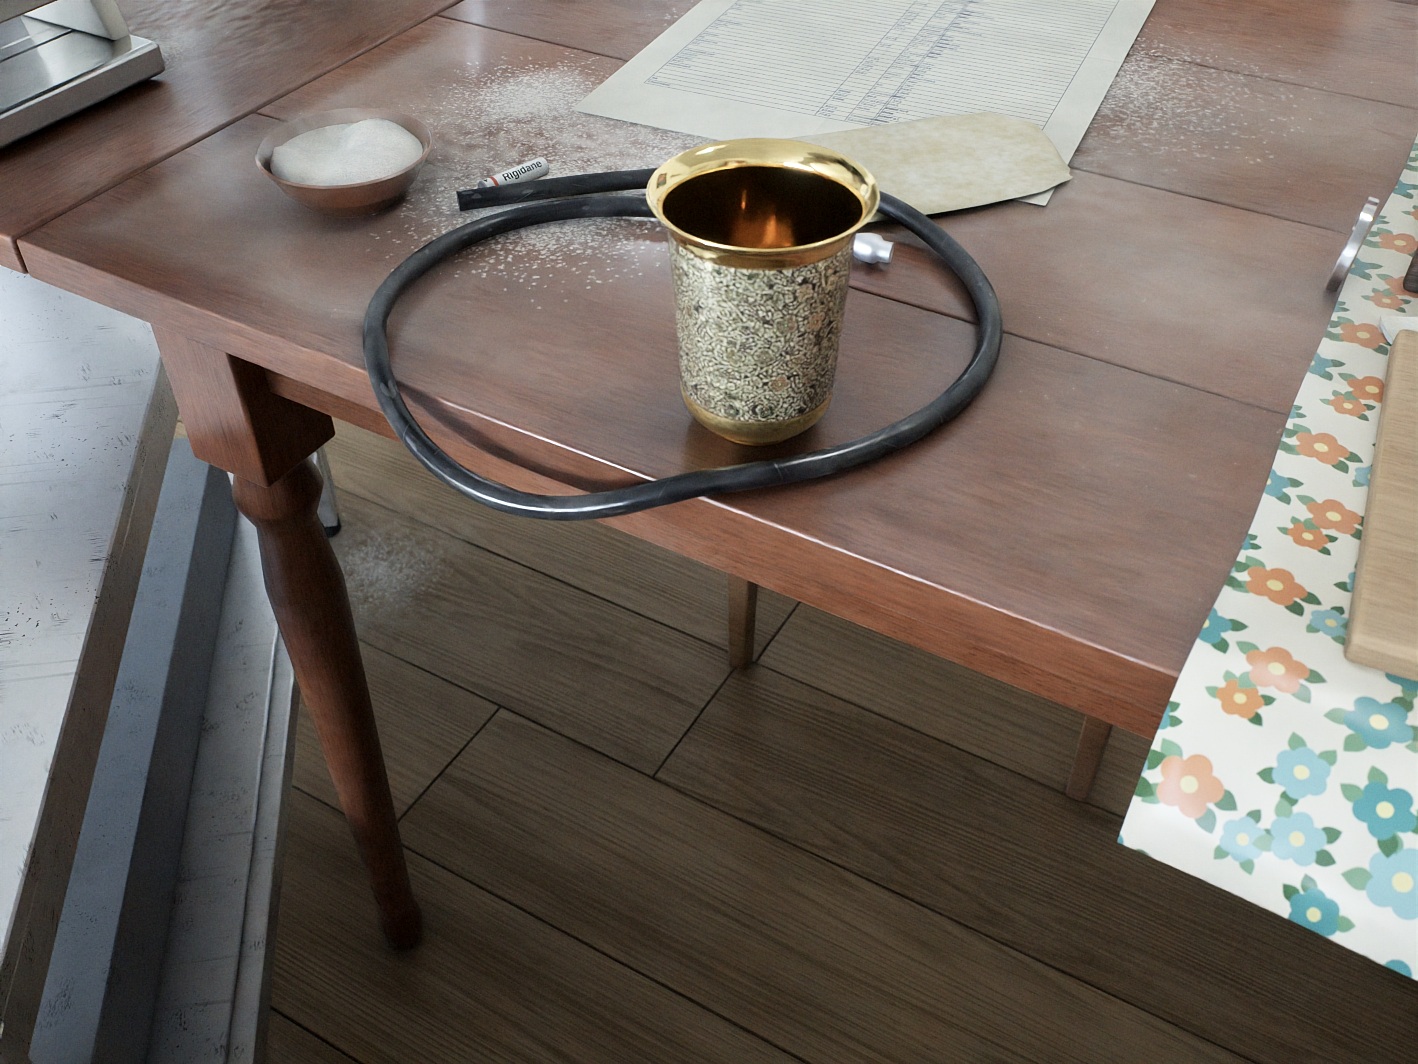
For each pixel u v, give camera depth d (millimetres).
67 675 731
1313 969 1219
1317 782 461
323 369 644
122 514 835
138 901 1019
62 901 685
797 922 1257
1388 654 474
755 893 1280
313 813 1350
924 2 957
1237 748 472
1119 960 1226
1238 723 474
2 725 705
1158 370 624
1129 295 672
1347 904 454
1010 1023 1182
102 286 701
